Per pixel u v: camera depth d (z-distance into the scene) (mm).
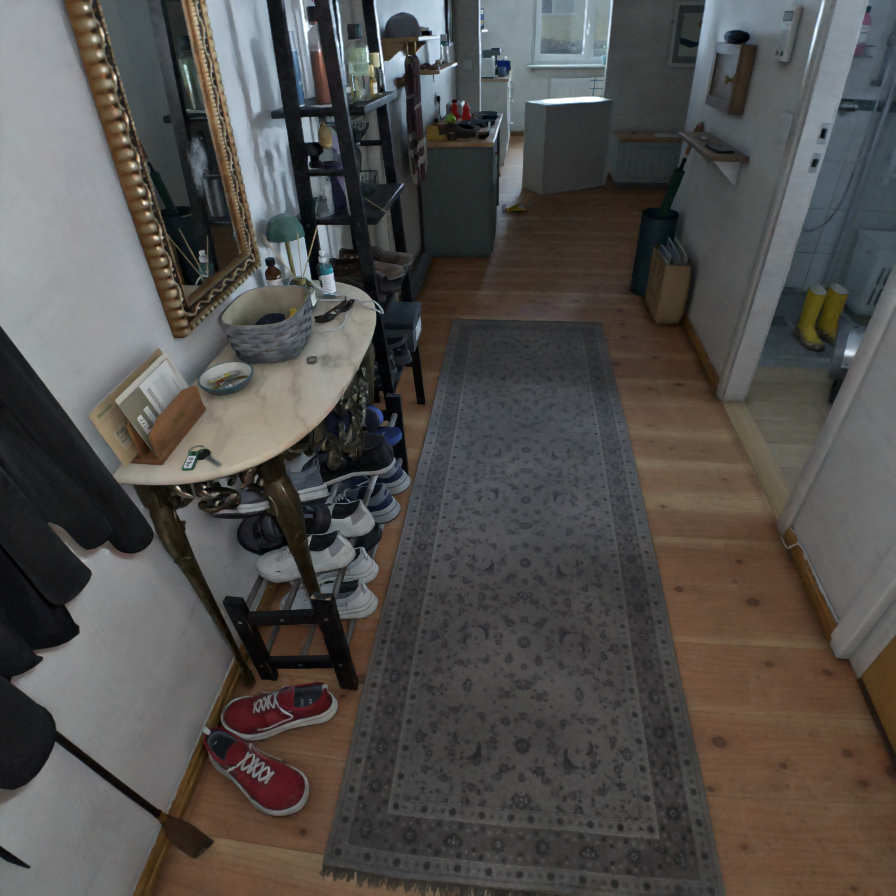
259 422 1019
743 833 1080
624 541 1722
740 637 1443
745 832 1081
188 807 1157
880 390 1273
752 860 1039
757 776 1166
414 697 1346
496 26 7024
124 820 970
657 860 1048
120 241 918
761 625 1468
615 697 1326
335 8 1524
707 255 2561
